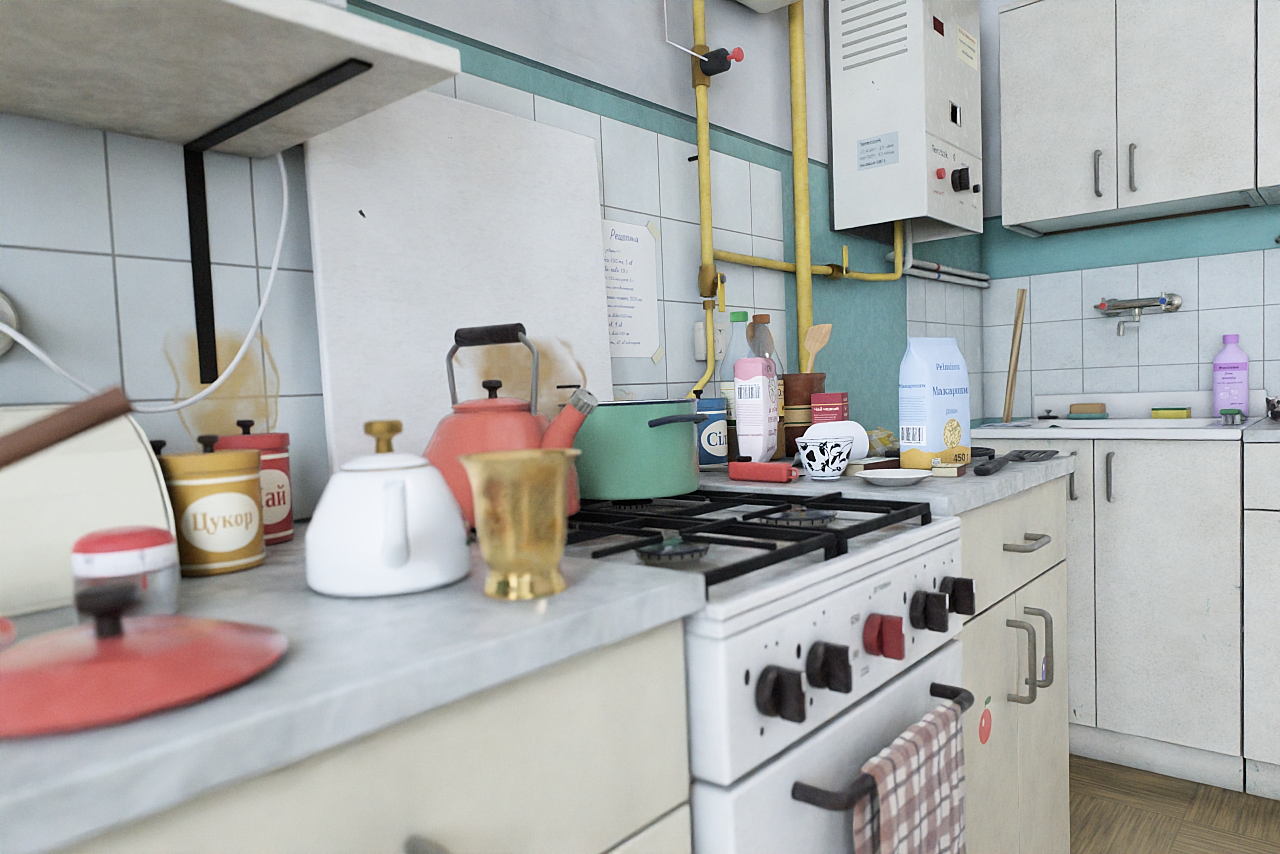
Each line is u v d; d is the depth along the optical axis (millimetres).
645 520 1005
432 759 487
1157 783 2064
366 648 500
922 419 1286
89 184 866
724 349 1672
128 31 647
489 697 518
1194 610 1998
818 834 769
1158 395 2506
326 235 1007
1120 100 2266
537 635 531
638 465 1101
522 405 979
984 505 1170
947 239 2600
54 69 713
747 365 1328
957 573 1021
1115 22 2263
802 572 763
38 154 833
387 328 1065
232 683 429
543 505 602
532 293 1250
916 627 917
